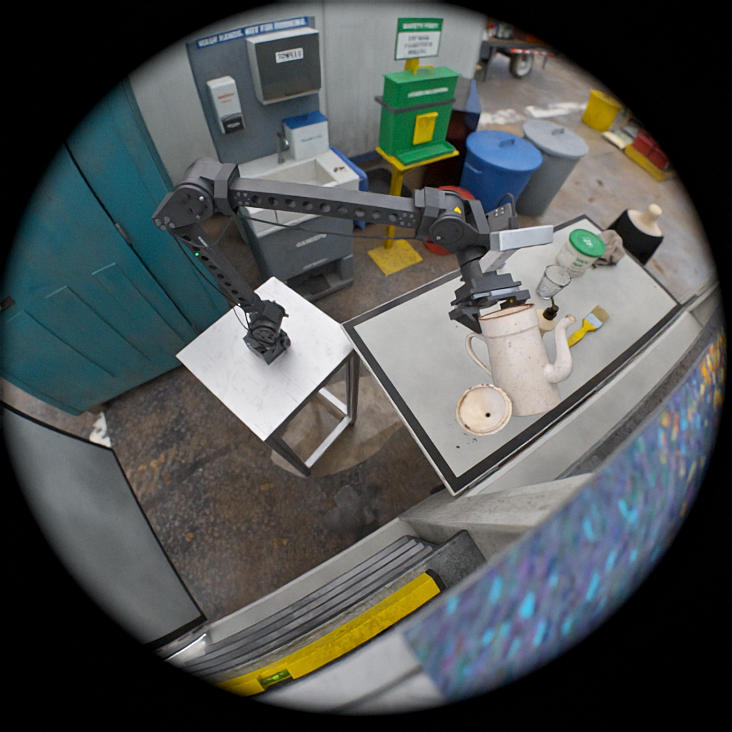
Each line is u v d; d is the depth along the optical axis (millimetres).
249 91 1301
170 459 1699
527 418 790
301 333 988
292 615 727
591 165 3281
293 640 469
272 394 892
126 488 1109
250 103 1348
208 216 480
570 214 2801
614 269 1051
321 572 1043
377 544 1091
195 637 821
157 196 1045
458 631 157
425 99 1411
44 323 1131
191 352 946
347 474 1700
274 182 475
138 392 1876
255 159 1596
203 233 577
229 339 971
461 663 148
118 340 1428
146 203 1049
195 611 934
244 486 1654
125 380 1675
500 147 2047
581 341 903
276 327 801
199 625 893
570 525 183
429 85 1355
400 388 819
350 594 672
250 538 1536
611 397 818
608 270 1047
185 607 905
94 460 1030
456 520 514
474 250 527
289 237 1656
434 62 2327
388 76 1308
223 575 1447
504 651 150
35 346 1178
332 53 1939
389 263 2407
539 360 463
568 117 3900
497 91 4129
